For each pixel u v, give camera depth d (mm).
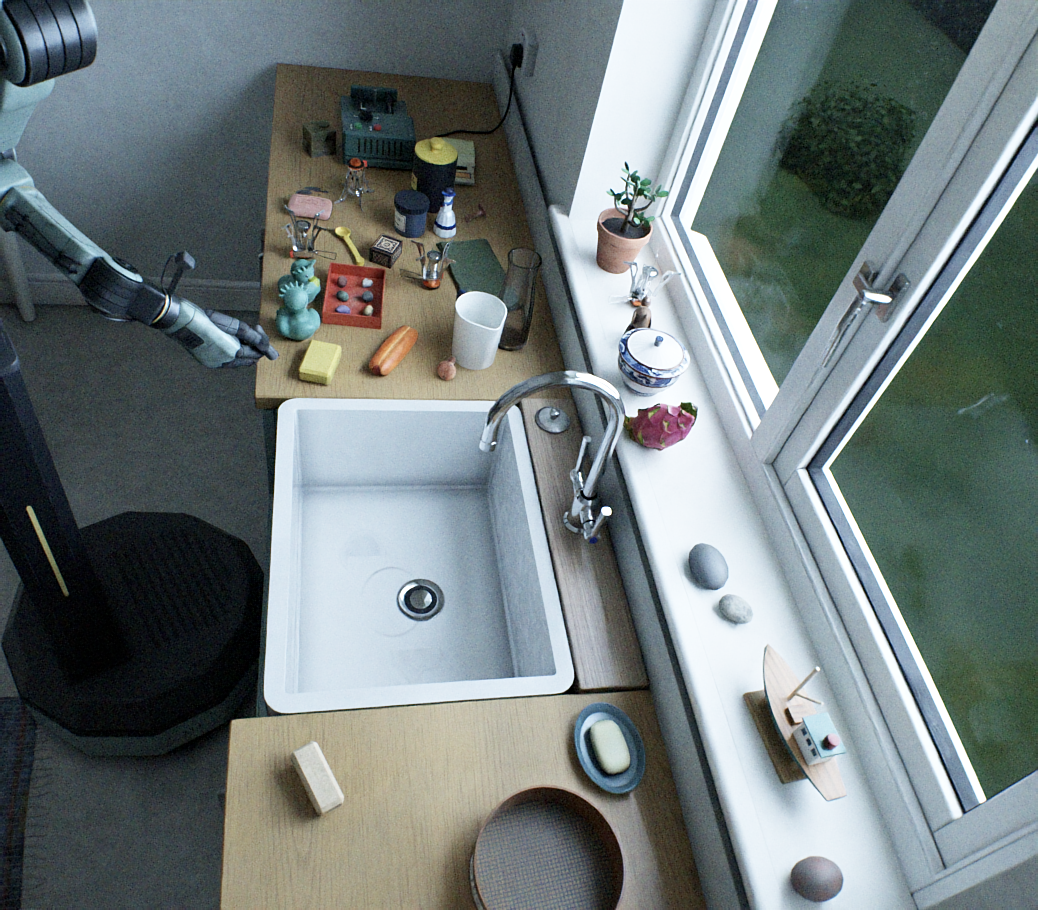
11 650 1823
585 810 1107
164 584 1940
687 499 1327
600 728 1183
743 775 1047
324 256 1800
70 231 1258
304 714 1156
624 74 1561
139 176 2524
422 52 2364
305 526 1622
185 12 2184
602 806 1143
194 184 2572
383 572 1584
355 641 1485
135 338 2777
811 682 1150
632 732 1204
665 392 1482
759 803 1027
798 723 1048
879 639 1087
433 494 1724
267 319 1644
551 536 1407
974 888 667
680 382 1506
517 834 1097
